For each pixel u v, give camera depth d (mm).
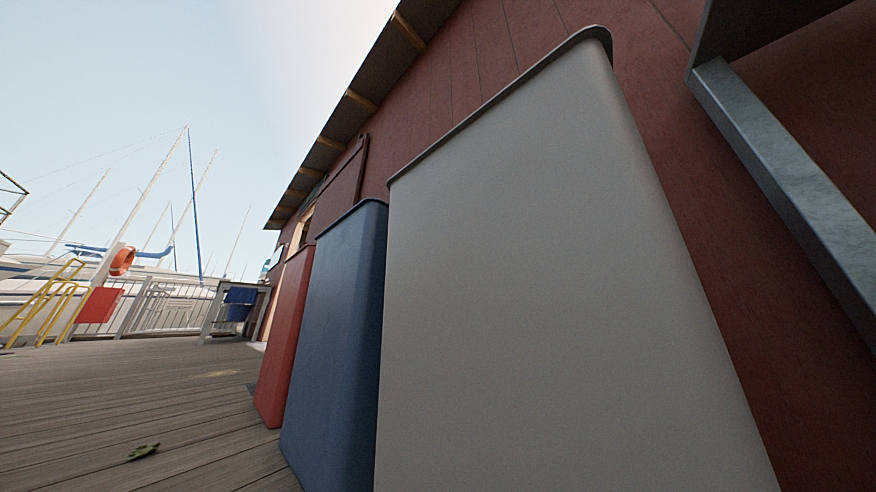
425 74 1462
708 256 361
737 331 319
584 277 140
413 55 1684
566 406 129
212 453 422
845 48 318
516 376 154
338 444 296
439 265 238
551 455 128
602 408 118
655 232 122
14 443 457
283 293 758
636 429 107
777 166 295
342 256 450
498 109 235
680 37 478
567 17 727
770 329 300
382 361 267
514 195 193
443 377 197
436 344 213
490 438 155
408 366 233
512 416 149
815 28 344
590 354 128
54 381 964
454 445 173
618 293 126
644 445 104
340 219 506
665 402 103
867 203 274
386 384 251
